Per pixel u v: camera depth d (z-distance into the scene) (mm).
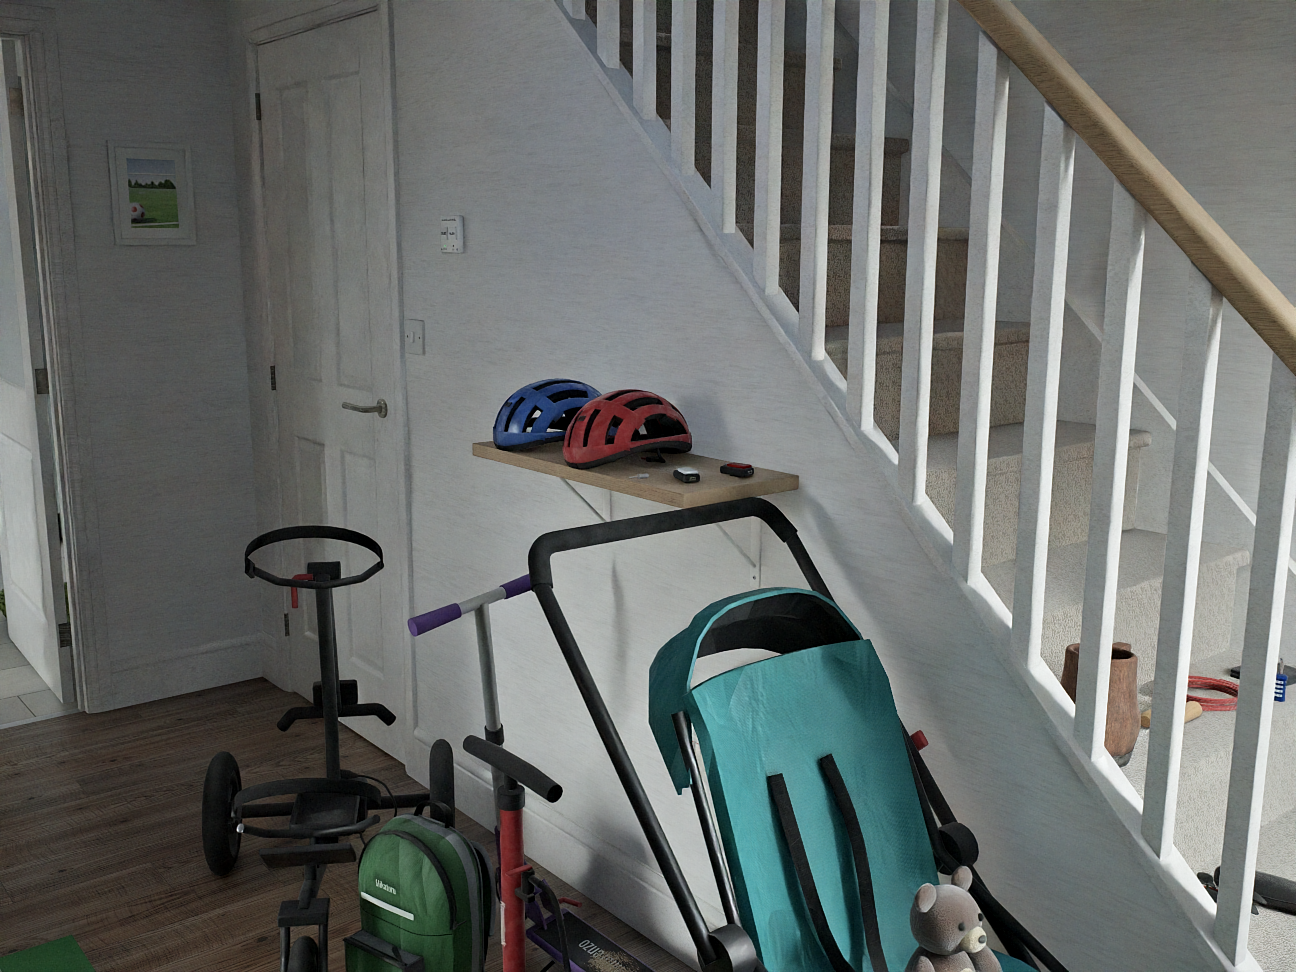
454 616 2348
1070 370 2726
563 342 2619
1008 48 1709
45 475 3762
